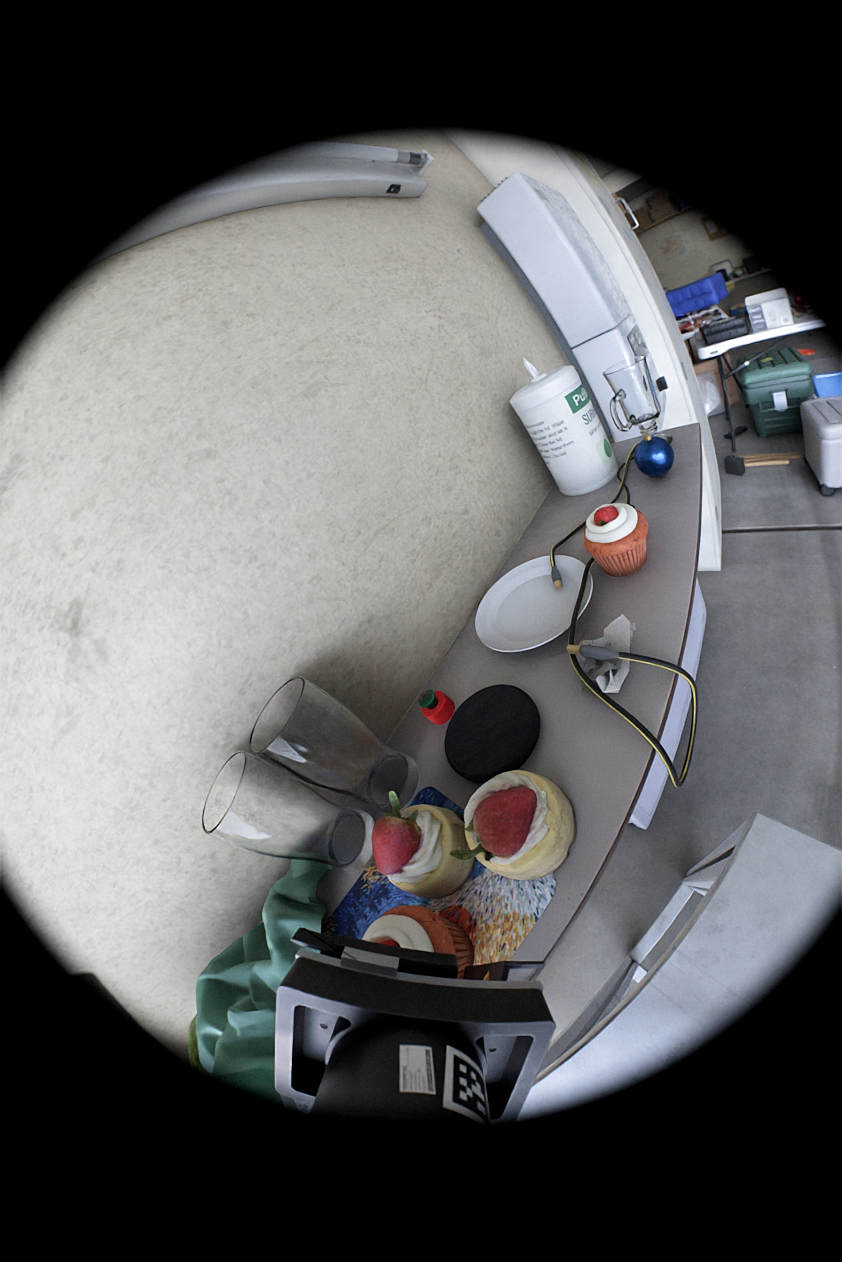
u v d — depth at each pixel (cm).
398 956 8.7
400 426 35.4
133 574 20.7
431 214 33.0
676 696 79.5
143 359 17.5
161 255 14.4
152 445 20.1
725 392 126.1
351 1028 5.8
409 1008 6.4
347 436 31.5
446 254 36.2
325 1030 6.5
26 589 14.6
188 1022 19.2
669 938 49.3
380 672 36.7
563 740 23.9
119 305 14.1
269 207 18.8
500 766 24.4
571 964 59.1
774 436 118.5
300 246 23.0
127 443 18.6
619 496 39.7
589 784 20.1
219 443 23.8
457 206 36.1
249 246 19.6
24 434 12.2
